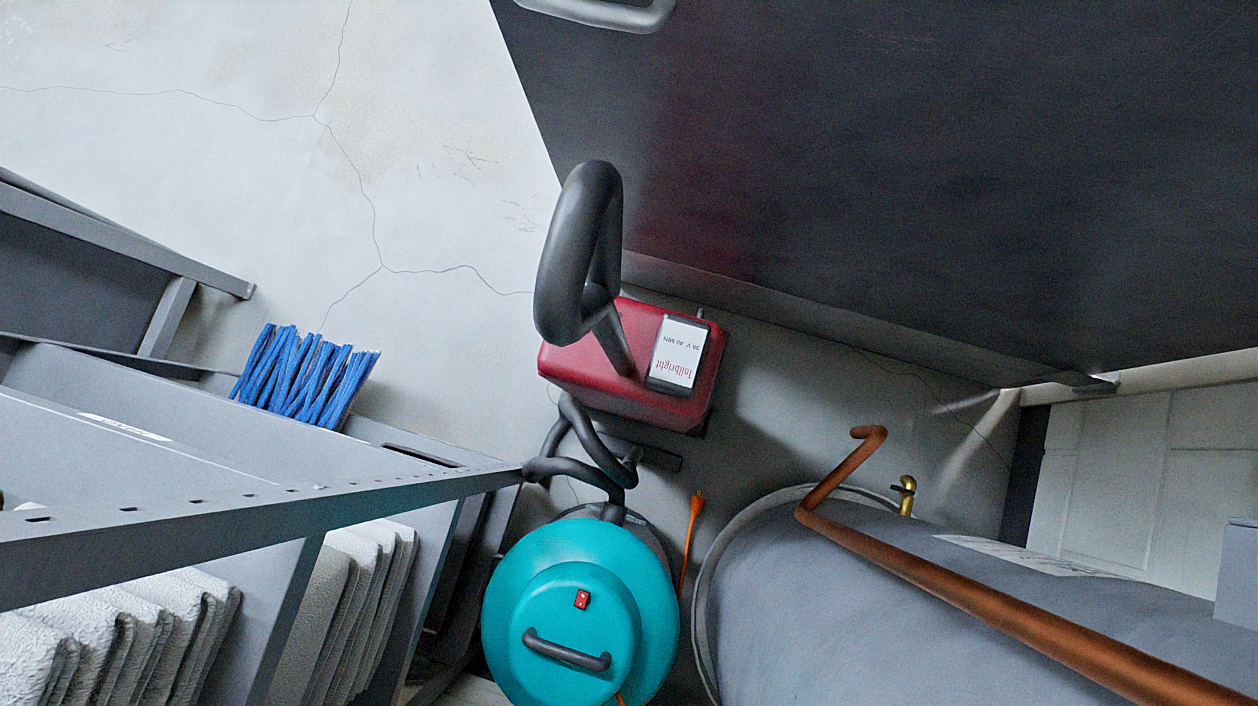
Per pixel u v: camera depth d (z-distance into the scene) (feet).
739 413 4.562
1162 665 0.763
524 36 1.986
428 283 4.855
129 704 1.330
